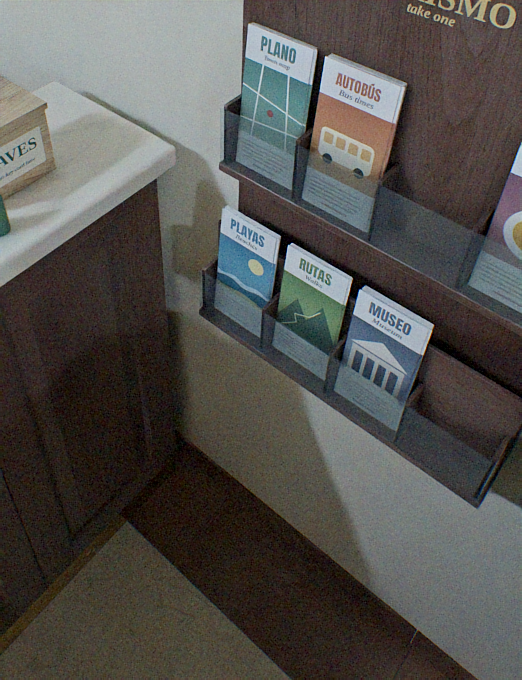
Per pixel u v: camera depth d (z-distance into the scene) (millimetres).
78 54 1213
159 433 1589
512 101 698
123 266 1197
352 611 1545
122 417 1418
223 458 1678
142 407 1482
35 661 1474
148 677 1452
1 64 1423
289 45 848
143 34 1063
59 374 1176
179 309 1441
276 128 920
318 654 1483
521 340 847
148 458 1621
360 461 1264
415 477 1172
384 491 1261
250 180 969
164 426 1593
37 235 916
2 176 944
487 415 880
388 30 753
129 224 1142
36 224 931
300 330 1033
